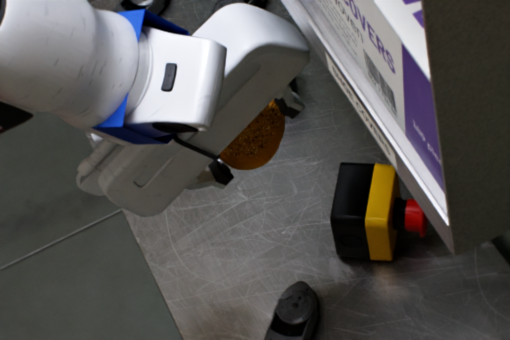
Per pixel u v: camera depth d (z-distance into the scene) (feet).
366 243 3.816
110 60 2.837
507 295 3.746
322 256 3.954
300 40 3.164
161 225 4.151
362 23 2.284
